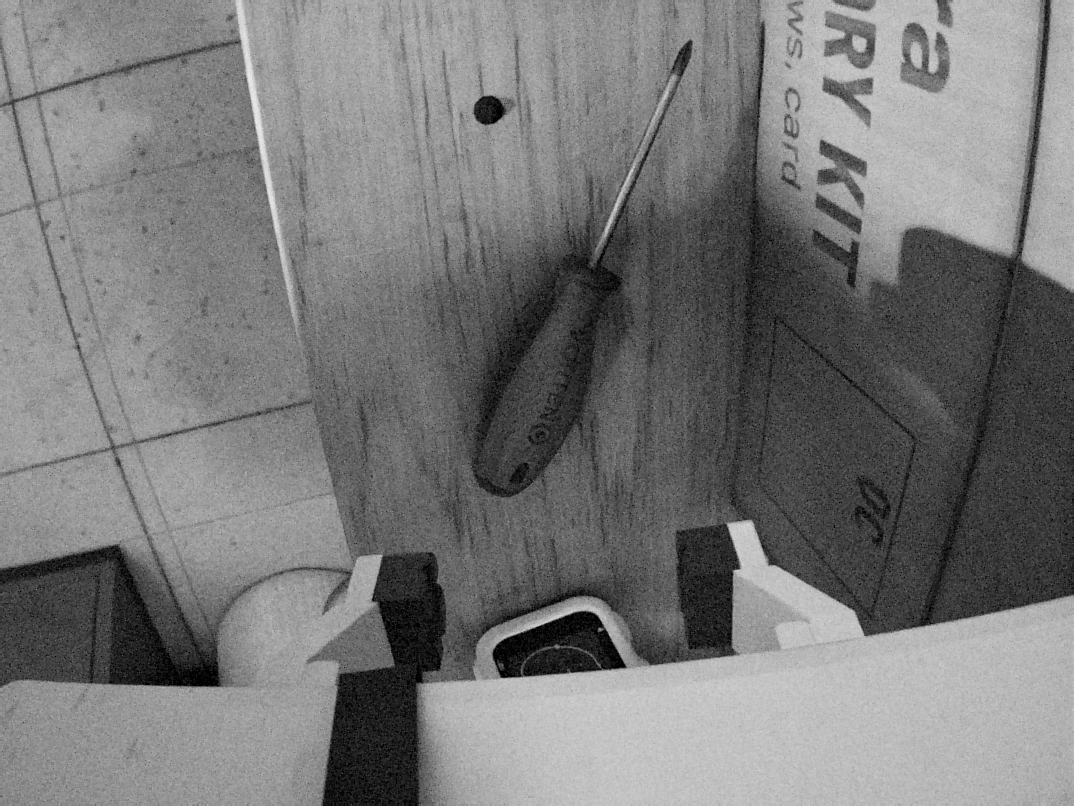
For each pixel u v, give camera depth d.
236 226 1.083
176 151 1.012
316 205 0.238
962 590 0.206
